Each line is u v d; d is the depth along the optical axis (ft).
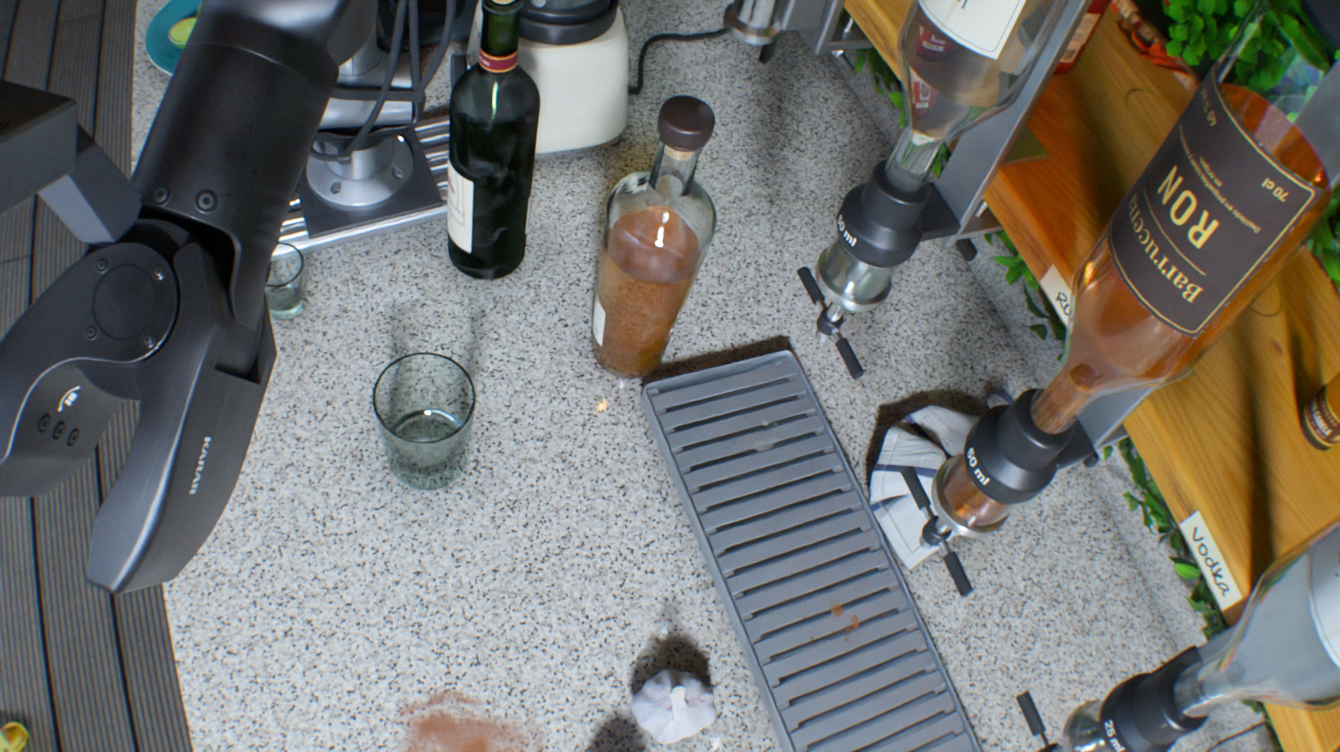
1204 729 2.404
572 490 2.617
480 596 2.404
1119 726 1.367
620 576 2.494
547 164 3.291
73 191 0.880
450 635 2.331
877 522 2.691
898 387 2.975
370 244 2.988
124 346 0.974
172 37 3.298
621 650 2.377
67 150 0.788
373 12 1.268
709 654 2.403
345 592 2.348
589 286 3.019
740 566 2.489
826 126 3.628
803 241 3.264
